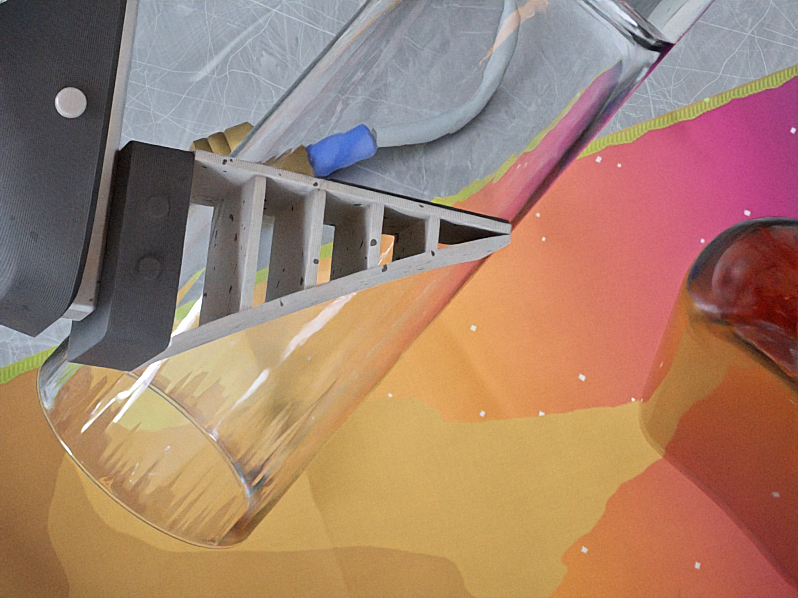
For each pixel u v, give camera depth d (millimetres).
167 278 380
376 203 406
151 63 738
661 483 686
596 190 721
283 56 739
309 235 398
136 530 681
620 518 682
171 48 740
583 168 724
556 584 674
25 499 684
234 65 738
